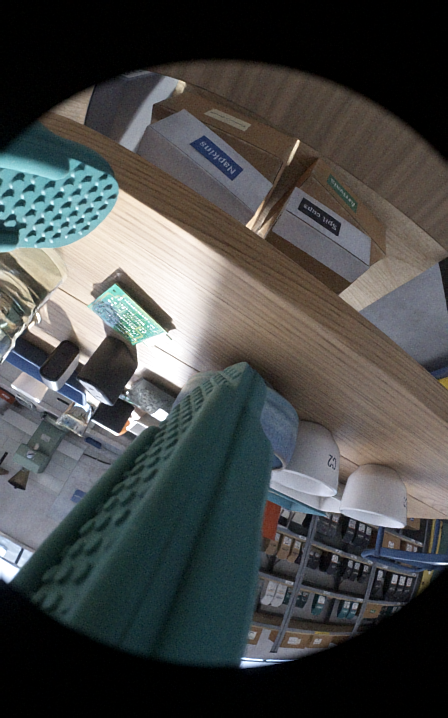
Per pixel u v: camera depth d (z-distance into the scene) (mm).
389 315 1186
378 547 949
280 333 200
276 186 676
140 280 212
